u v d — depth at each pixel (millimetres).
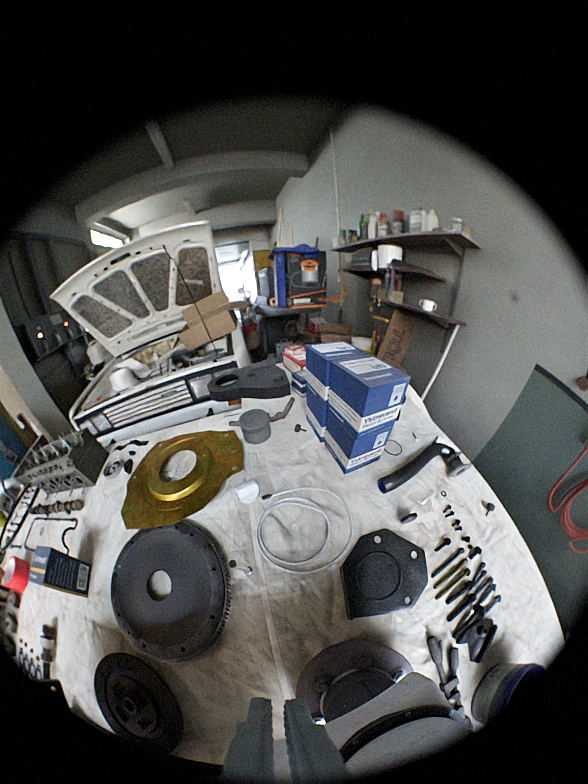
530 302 303
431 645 132
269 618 219
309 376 425
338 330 2148
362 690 79
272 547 307
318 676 124
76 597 184
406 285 1125
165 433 567
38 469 312
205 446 477
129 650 144
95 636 139
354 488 378
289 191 1789
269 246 4080
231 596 247
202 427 568
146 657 144
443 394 1201
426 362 1279
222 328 1222
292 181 1528
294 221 2243
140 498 373
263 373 695
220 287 1230
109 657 112
